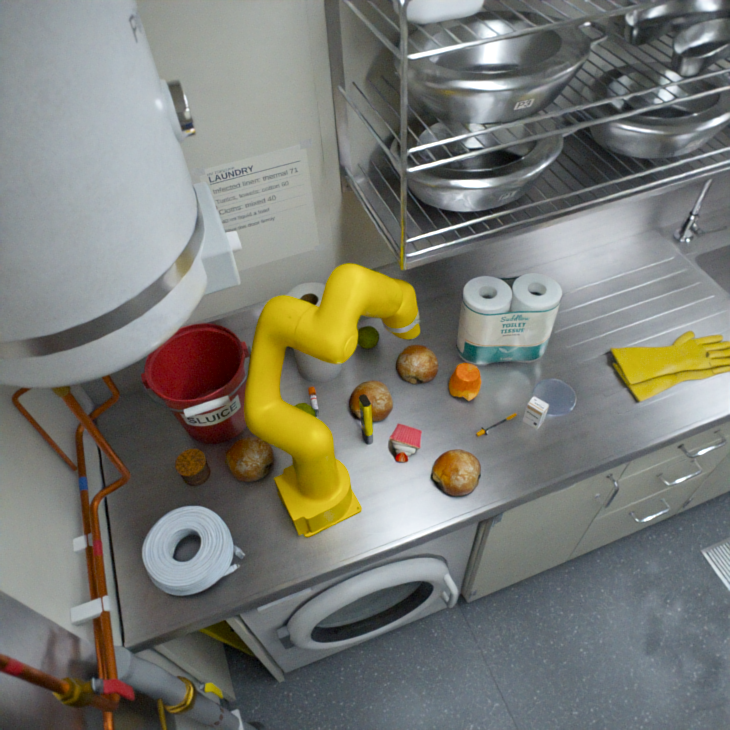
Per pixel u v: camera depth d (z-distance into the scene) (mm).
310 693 1832
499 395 1392
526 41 1048
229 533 1186
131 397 1452
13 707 682
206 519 1181
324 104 1091
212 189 1138
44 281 603
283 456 1326
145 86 604
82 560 1062
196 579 1110
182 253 725
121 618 1161
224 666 1835
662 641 1859
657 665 1818
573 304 1554
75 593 982
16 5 448
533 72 882
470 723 1755
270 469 1308
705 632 1867
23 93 484
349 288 929
